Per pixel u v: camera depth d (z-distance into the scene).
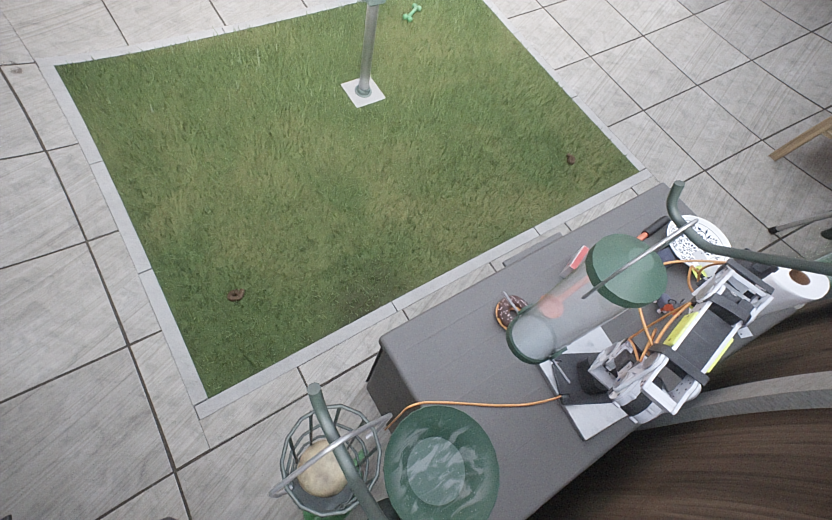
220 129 2.194
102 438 1.562
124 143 2.077
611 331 1.379
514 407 1.230
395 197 2.178
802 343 1.572
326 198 2.114
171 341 1.725
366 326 1.865
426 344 1.269
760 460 1.016
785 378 1.230
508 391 1.247
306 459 0.512
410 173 2.257
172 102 2.220
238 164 2.122
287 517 1.535
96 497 1.497
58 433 1.556
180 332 1.744
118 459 1.542
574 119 2.607
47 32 2.282
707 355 0.892
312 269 1.942
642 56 2.956
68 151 2.016
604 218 1.571
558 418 1.235
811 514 0.831
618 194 2.406
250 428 1.636
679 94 2.842
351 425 1.689
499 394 1.239
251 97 2.312
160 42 2.376
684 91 2.861
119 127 2.110
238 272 1.885
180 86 2.271
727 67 3.015
